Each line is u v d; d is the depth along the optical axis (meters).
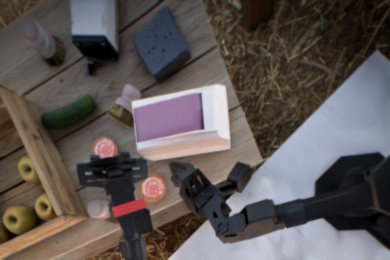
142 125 0.693
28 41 0.791
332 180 0.899
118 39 0.817
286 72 1.378
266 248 0.969
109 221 0.891
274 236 0.960
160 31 0.757
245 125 0.783
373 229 0.894
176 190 0.840
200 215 0.718
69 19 0.844
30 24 0.776
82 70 0.853
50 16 0.853
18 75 0.893
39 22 0.862
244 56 1.400
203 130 0.656
